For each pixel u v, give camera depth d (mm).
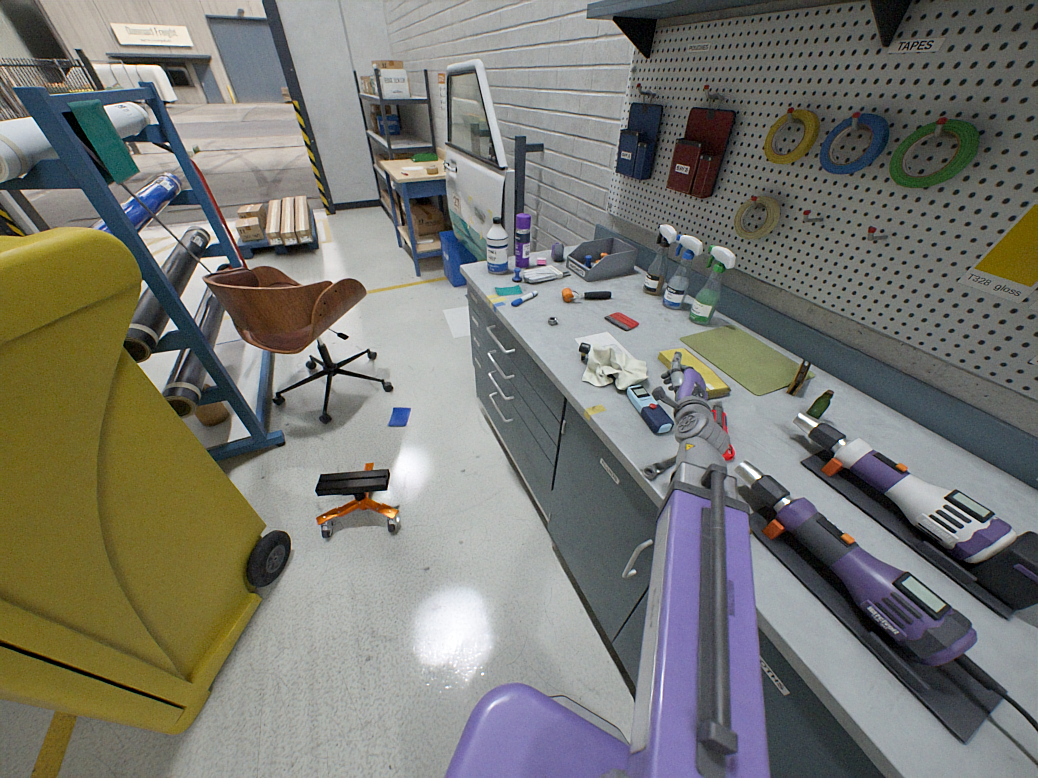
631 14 1136
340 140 4921
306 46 4274
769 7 952
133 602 943
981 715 473
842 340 999
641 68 1331
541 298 1375
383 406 2202
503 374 1377
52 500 753
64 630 779
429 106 3623
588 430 949
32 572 732
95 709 856
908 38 744
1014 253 694
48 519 749
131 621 926
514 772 408
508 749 422
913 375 884
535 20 1834
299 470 1842
